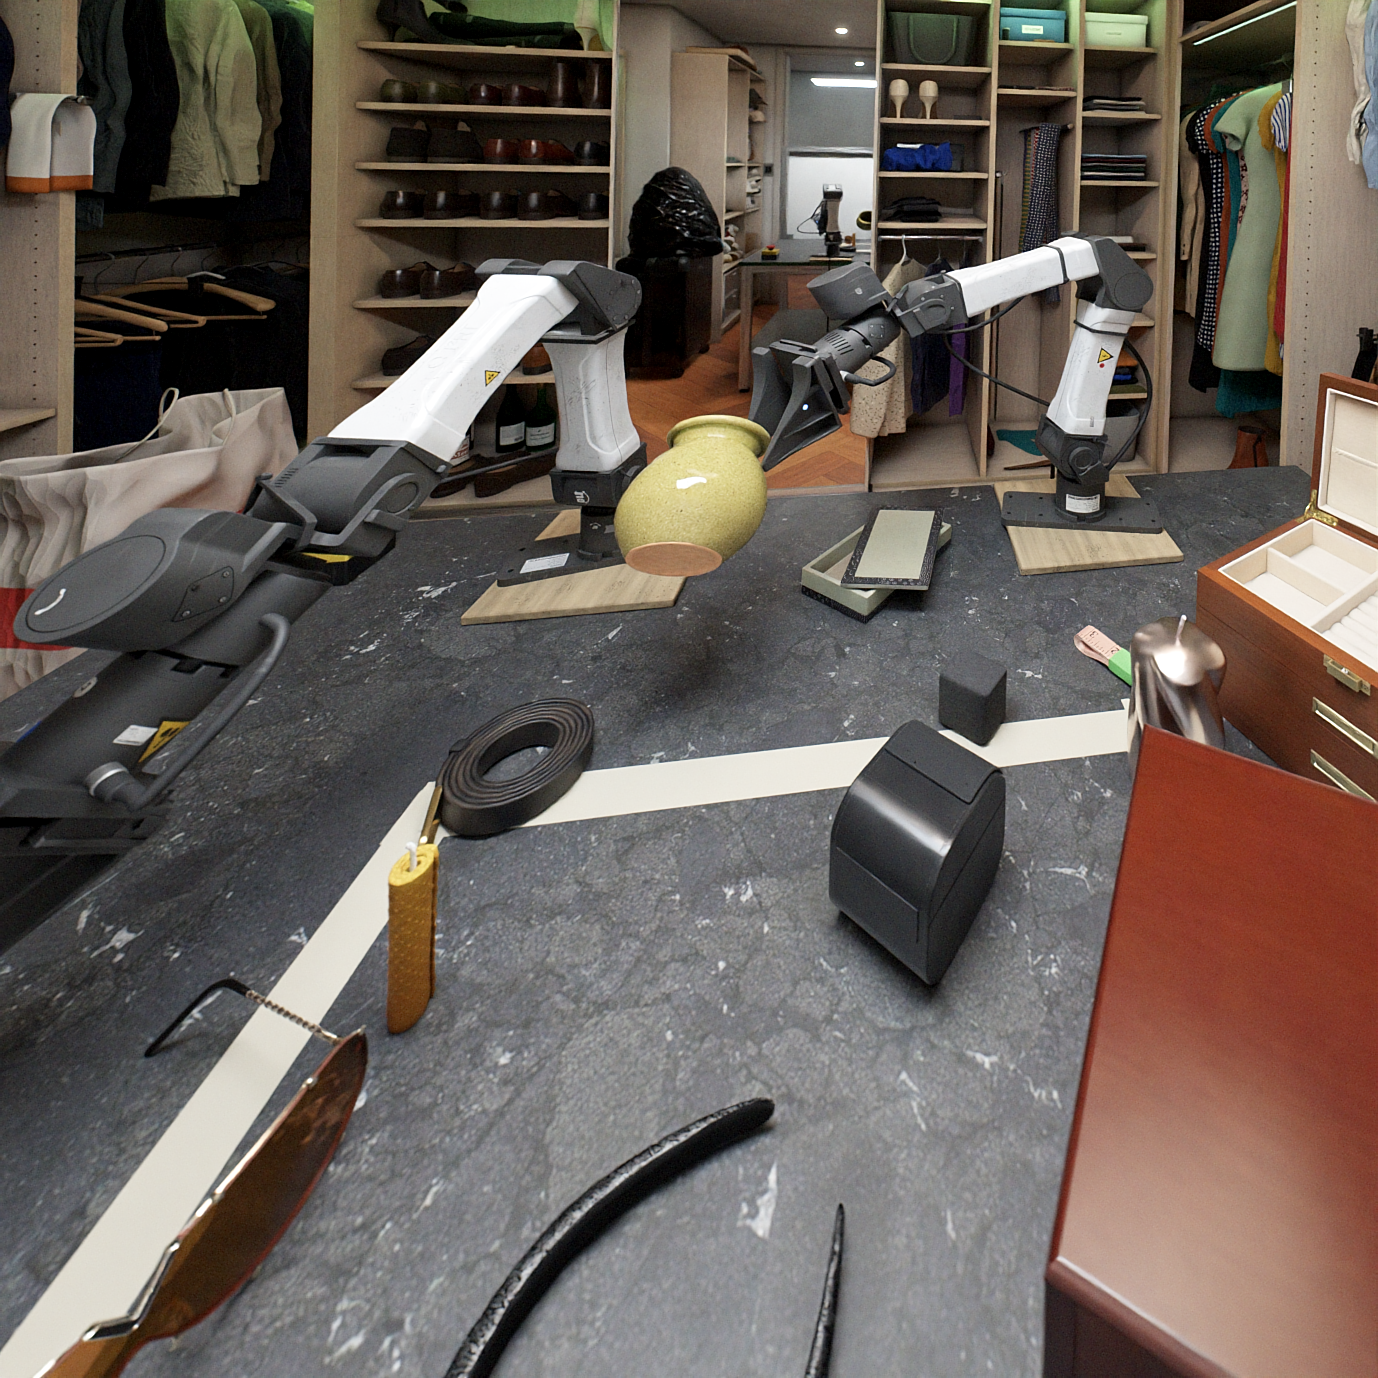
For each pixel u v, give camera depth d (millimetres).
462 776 439
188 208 1680
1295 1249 190
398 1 1777
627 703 526
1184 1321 177
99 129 1284
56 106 1131
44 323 1175
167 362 1664
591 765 472
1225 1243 190
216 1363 236
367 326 1794
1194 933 268
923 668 569
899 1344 242
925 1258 261
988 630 617
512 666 562
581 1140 291
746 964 356
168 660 338
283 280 1776
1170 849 301
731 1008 338
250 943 361
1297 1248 190
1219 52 2170
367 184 1780
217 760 470
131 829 316
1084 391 781
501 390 2175
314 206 1677
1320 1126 214
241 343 1660
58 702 517
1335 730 447
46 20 1167
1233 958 260
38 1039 321
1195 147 2015
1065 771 474
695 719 512
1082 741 499
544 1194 276
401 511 430
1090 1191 200
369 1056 317
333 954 357
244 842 414
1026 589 678
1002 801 405
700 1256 261
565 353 640
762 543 751
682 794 451
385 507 419
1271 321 1620
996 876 403
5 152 1162
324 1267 257
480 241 2157
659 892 390
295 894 386
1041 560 713
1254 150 1706
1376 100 1250
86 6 1286
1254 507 853
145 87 1351
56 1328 242
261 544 367
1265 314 1698
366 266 1785
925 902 339
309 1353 238
